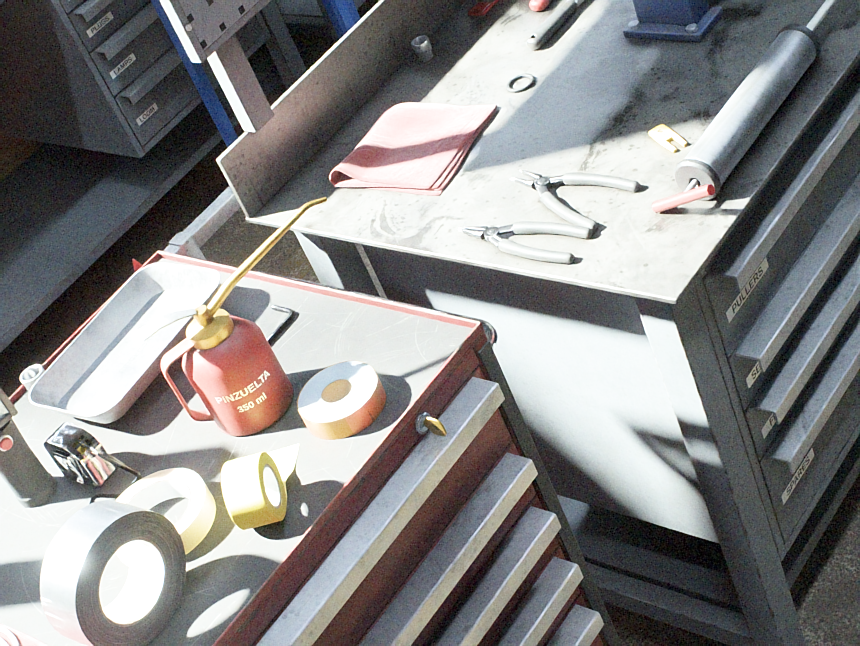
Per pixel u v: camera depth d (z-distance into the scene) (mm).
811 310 1997
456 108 2074
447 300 2090
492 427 1636
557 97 2016
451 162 1977
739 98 1775
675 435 1991
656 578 2285
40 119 3747
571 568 1748
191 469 1584
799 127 1784
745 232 1806
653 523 2181
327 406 1541
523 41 2158
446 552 1584
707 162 1714
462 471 1609
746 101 1769
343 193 2023
